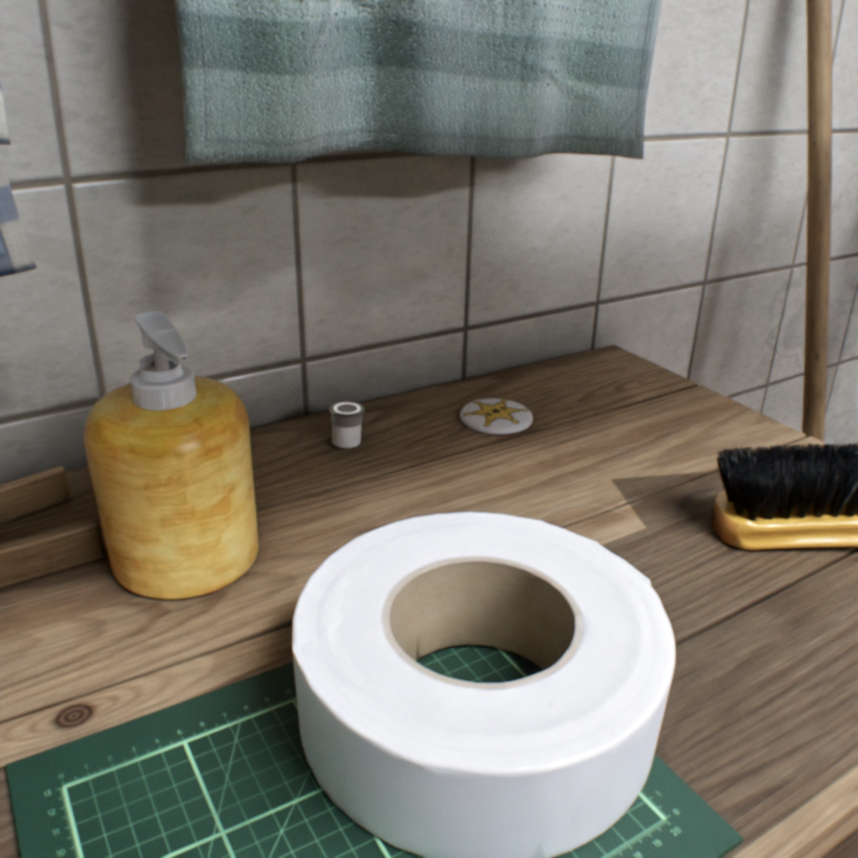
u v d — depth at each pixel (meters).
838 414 1.079
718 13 0.686
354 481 0.532
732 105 0.740
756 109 0.759
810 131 0.723
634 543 0.469
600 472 0.545
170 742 0.328
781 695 0.360
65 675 0.365
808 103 0.719
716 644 0.392
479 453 0.566
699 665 0.378
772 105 0.768
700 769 0.323
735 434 0.599
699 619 0.408
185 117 0.402
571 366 0.714
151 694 0.356
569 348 0.755
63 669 0.368
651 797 0.308
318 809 0.301
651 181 0.724
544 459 0.560
